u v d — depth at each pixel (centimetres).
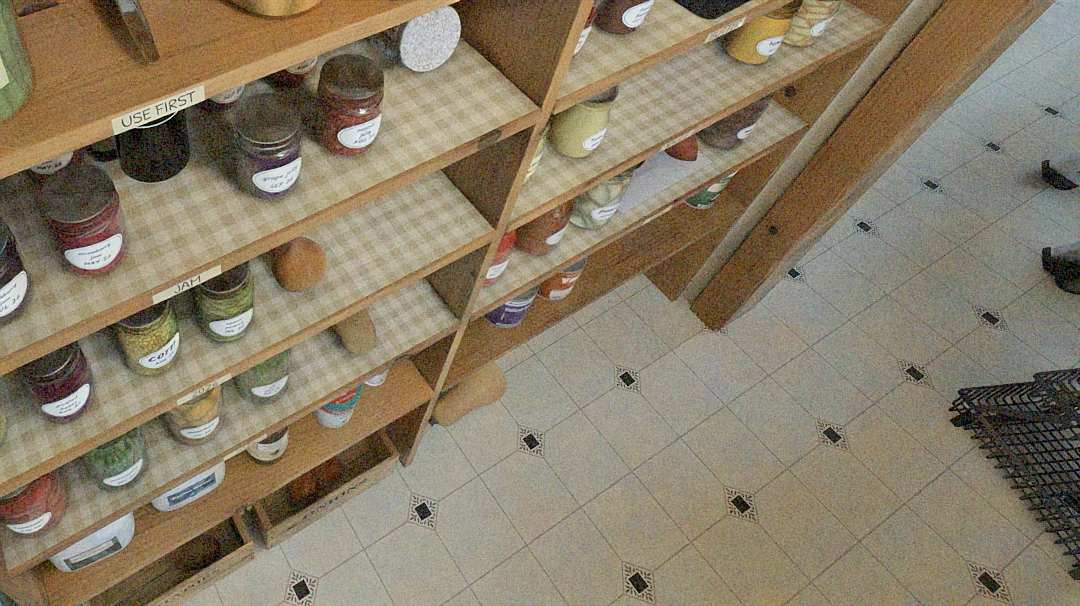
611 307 209.7
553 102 89.2
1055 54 277.1
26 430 88.8
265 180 76.8
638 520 172.0
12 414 90.2
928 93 136.9
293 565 167.4
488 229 107.1
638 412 189.1
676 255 202.5
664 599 161.3
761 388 192.6
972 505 173.3
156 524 132.5
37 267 75.1
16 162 52.7
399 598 162.5
